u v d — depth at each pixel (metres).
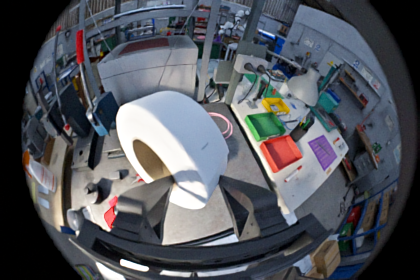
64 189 0.221
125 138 0.135
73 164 0.253
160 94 0.119
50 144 0.188
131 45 0.457
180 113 0.103
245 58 0.443
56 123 0.136
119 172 0.343
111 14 1.761
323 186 1.424
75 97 0.245
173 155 0.095
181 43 0.505
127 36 1.257
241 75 0.621
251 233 0.061
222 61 0.520
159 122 0.085
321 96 0.832
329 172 0.557
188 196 0.125
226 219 0.358
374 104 1.001
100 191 0.276
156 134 0.092
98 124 0.274
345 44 1.194
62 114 0.157
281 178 0.490
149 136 0.101
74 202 0.193
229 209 0.101
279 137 0.585
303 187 0.476
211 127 0.121
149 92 0.563
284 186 0.468
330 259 0.438
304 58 2.435
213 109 0.666
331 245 0.588
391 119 0.591
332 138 0.785
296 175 0.511
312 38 1.944
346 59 1.354
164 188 0.094
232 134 0.587
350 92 1.541
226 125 0.613
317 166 0.569
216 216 0.359
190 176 0.101
